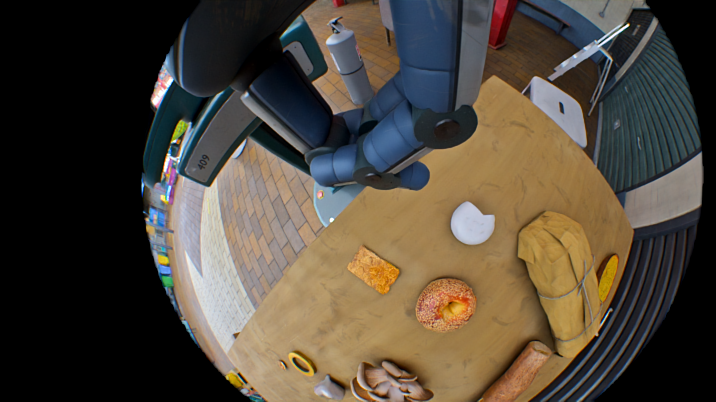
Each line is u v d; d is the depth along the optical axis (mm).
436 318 176
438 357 171
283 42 93
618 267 184
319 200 766
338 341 176
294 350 149
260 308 175
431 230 249
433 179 277
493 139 302
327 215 740
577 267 148
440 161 287
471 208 221
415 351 177
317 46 127
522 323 185
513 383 96
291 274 217
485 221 212
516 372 113
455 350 176
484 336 183
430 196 267
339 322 192
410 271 228
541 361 105
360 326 192
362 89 1144
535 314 188
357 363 159
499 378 126
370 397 94
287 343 153
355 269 224
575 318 121
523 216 252
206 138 78
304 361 134
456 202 263
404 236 247
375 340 183
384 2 970
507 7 1050
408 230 250
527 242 211
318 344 167
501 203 261
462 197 266
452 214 257
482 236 209
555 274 157
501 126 312
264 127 293
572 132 423
